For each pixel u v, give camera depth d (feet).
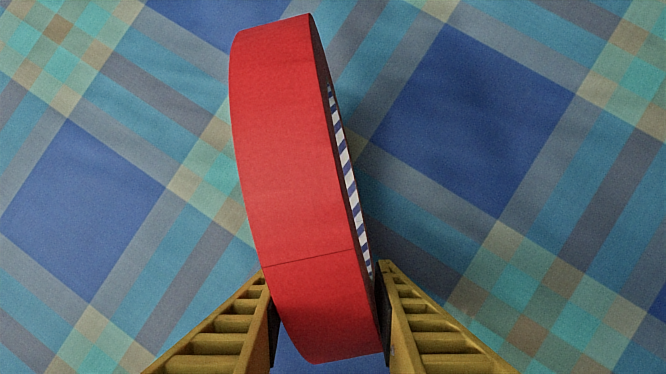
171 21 0.825
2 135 0.838
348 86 0.768
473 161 0.726
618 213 0.689
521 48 0.741
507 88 0.735
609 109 0.711
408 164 0.738
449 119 0.740
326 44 0.783
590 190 0.699
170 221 0.775
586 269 0.684
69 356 0.765
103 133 0.812
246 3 0.812
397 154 0.743
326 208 0.337
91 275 0.780
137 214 0.784
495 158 0.723
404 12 0.773
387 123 0.752
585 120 0.713
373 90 0.762
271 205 0.340
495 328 0.689
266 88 0.361
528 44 0.740
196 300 0.751
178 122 0.797
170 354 0.287
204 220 0.768
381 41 0.772
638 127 0.702
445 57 0.754
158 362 0.278
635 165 0.695
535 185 0.710
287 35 0.399
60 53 0.845
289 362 0.720
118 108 0.815
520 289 0.692
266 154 0.343
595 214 0.693
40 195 0.812
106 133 0.812
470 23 0.757
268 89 0.360
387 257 0.723
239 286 0.746
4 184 0.824
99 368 0.756
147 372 0.268
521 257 0.698
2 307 0.792
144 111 0.808
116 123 0.812
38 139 0.827
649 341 0.660
